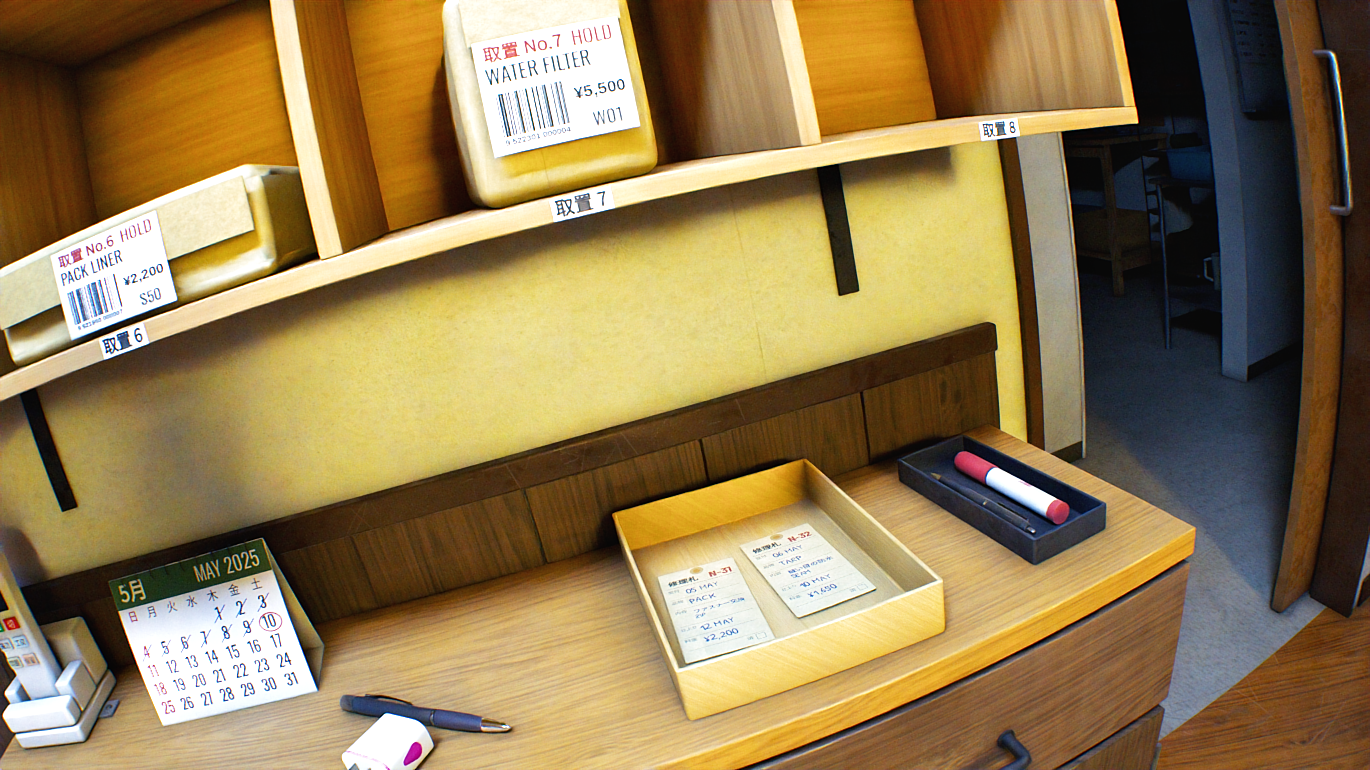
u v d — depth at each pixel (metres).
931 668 0.445
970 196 0.710
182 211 0.330
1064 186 2.033
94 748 0.456
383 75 0.546
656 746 0.427
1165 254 2.846
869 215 0.687
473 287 0.613
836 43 0.633
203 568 0.508
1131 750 0.547
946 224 0.710
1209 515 1.778
